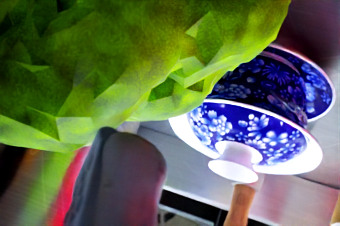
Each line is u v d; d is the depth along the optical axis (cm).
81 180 6.9
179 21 9.6
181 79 11.3
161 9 9.1
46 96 8.8
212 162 25.6
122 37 8.8
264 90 23.8
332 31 24.0
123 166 6.3
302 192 45.0
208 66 10.9
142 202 6.2
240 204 35.0
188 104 12.8
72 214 6.3
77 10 8.7
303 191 45.0
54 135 9.6
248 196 35.3
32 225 24.2
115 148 6.5
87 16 8.5
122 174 6.2
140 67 9.2
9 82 8.9
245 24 10.3
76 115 9.1
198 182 45.5
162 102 12.3
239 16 10.1
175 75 11.3
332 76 27.8
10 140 10.5
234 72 25.1
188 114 26.7
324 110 28.1
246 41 10.6
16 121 9.3
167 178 45.7
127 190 6.1
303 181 45.5
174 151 47.0
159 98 12.1
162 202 66.4
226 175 27.1
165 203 66.4
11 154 26.1
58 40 8.4
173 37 9.5
